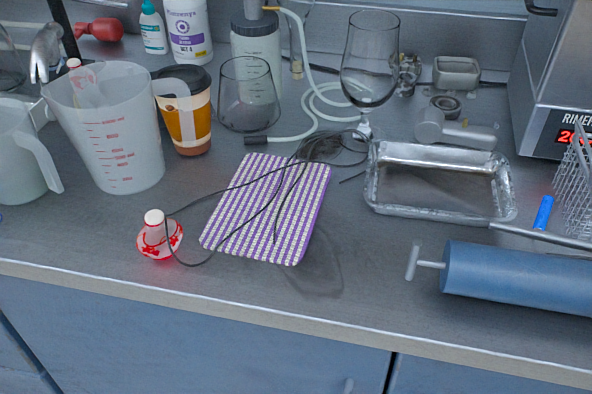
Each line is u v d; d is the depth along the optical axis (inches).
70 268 22.70
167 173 27.55
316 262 22.87
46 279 23.42
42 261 23.01
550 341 19.85
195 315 24.21
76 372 33.02
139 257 23.15
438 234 24.10
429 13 33.95
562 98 24.86
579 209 22.89
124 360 29.88
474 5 34.06
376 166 27.68
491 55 34.99
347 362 24.04
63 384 35.19
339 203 25.72
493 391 22.87
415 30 34.98
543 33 25.99
